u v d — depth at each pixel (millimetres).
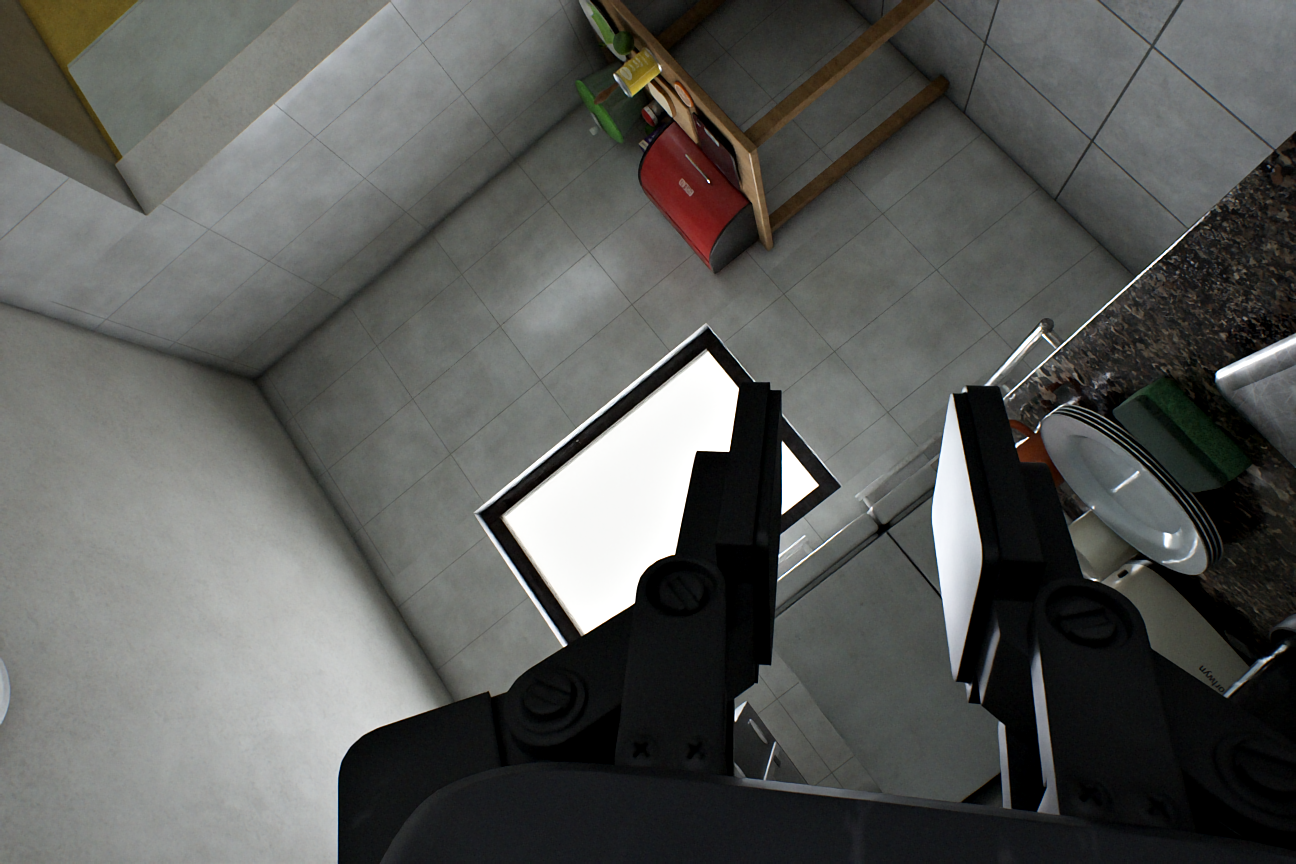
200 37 2227
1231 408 611
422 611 2650
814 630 1824
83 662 1521
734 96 2698
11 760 1288
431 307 2821
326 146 2275
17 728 1331
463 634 2607
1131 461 758
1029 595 103
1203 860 68
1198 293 549
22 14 3435
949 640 126
